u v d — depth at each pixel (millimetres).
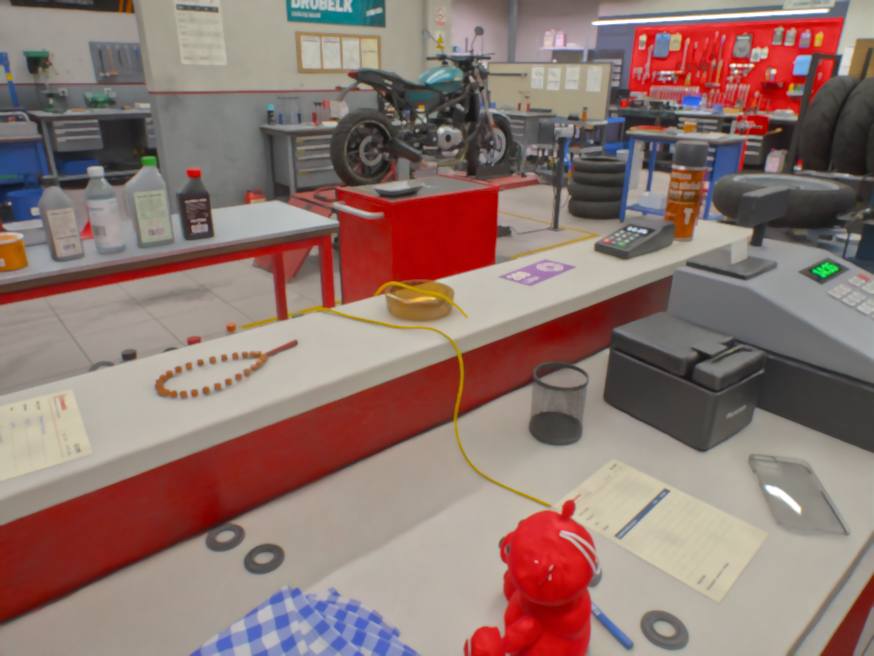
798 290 995
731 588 648
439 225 2863
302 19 6022
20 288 1659
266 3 5755
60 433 585
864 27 7590
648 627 595
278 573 660
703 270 1040
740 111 8752
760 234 1175
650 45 9725
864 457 872
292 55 6069
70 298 4015
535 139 8255
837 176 3934
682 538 715
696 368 855
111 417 614
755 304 968
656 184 8358
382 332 820
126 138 8260
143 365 721
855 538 720
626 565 676
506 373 1020
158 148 5663
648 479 818
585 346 1159
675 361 874
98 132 7441
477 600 629
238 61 5747
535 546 506
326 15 6170
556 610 520
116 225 1825
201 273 4532
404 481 810
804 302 963
